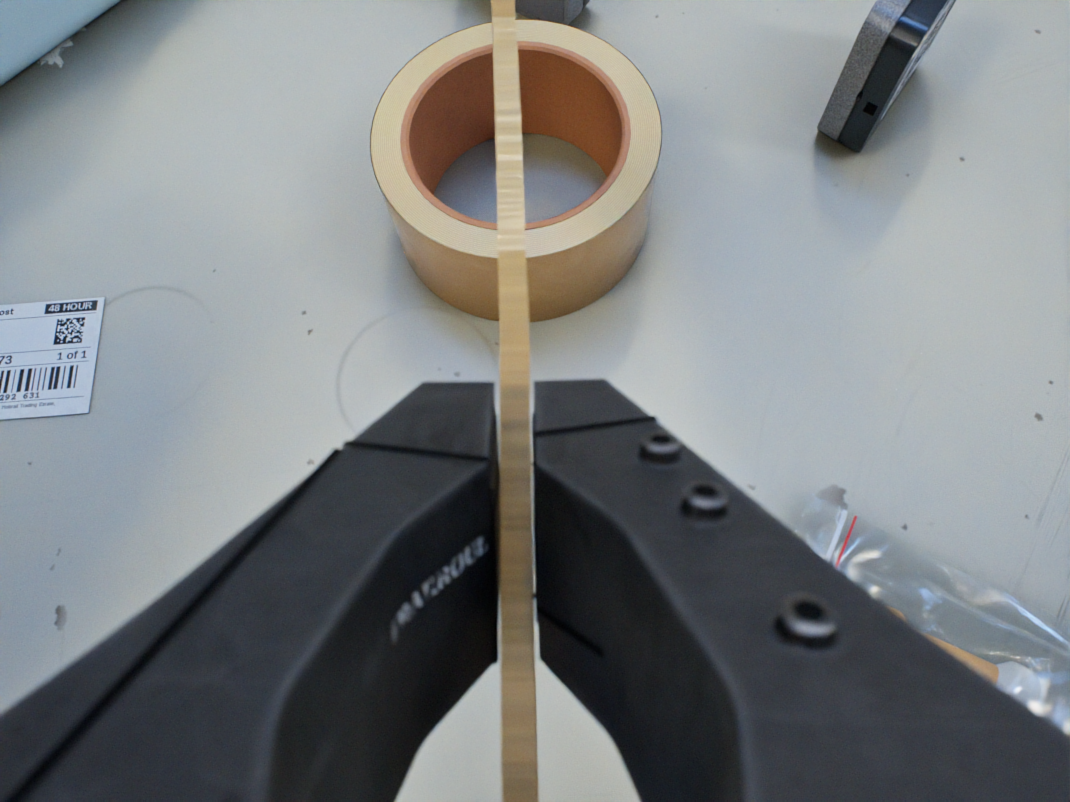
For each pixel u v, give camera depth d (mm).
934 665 50
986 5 345
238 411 292
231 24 359
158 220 323
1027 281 297
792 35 343
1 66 338
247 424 290
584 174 323
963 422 279
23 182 333
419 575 69
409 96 280
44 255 320
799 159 321
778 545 62
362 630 59
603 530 67
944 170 316
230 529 277
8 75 344
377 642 62
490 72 295
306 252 315
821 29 344
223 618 55
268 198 325
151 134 339
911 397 283
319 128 336
